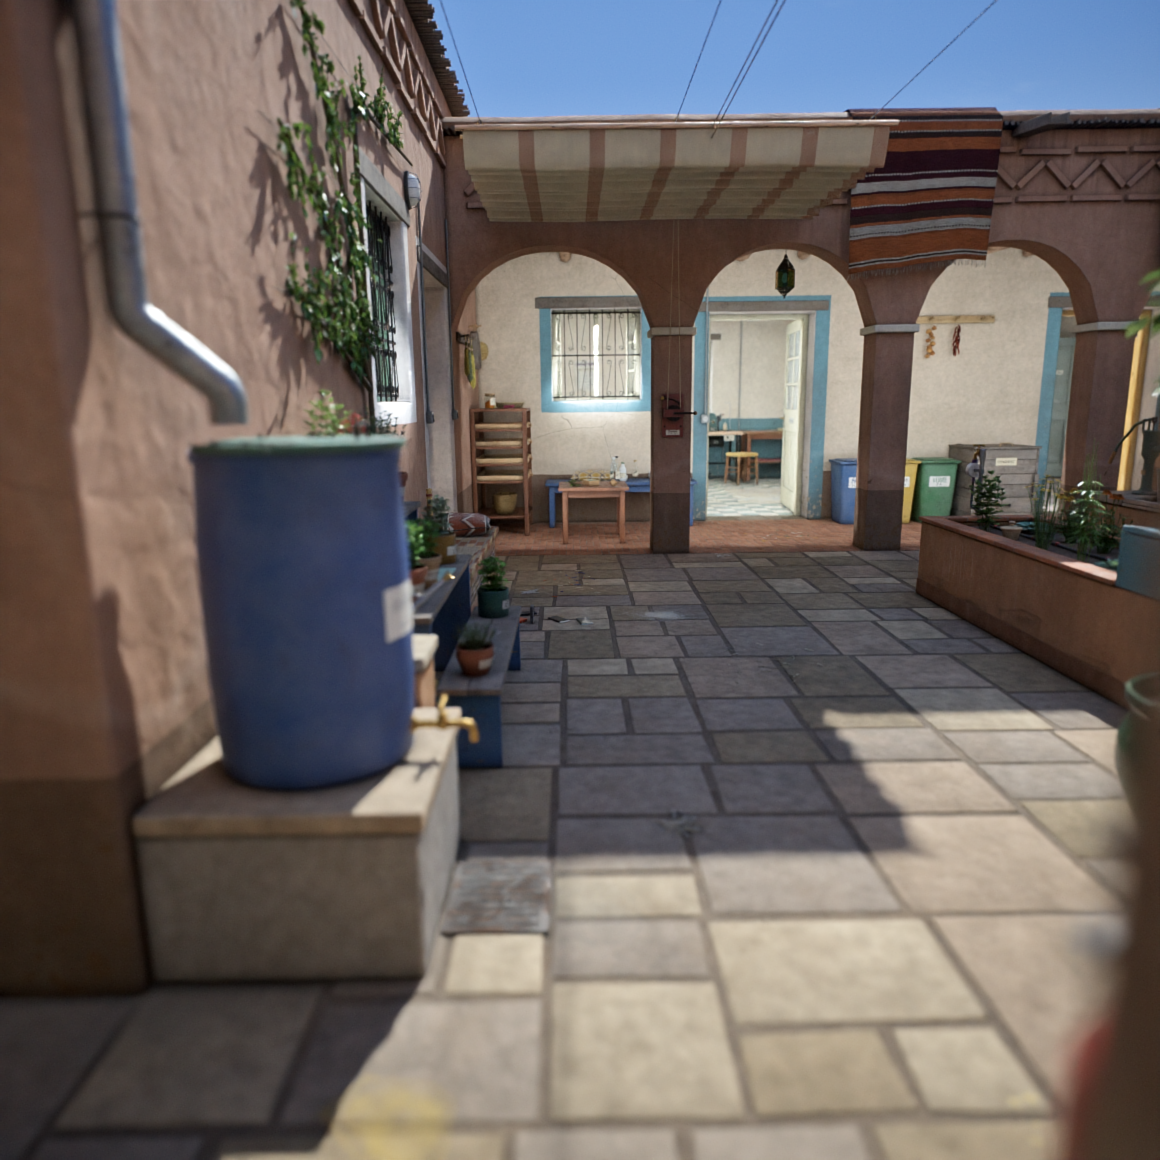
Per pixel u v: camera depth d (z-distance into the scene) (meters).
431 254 5.753
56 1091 1.562
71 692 1.679
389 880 1.800
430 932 1.921
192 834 1.770
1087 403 6.798
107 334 1.713
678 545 6.973
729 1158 1.408
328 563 1.774
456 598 3.909
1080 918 2.040
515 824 2.529
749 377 13.259
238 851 1.784
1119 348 6.675
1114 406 6.765
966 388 8.618
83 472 1.622
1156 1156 0.308
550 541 7.655
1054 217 6.471
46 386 1.559
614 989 1.816
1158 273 2.120
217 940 1.826
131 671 1.788
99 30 1.561
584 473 8.393
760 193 5.604
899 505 6.917
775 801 2.655
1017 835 2.431
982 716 3.336
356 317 3.491
